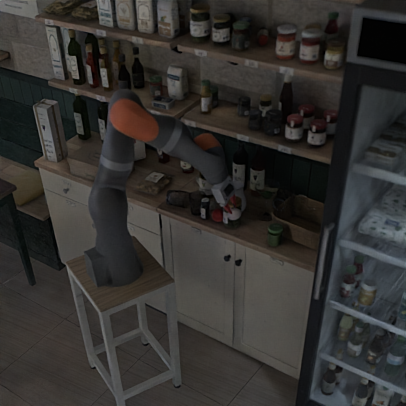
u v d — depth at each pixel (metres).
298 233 2.662
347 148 1.964
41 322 3.771
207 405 3.193
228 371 3.345
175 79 2.900
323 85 2.554
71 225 3.657
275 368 3.325
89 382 3.385
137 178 3.230
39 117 3.274
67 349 3.584
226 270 2.993
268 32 2.570
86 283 2.791
